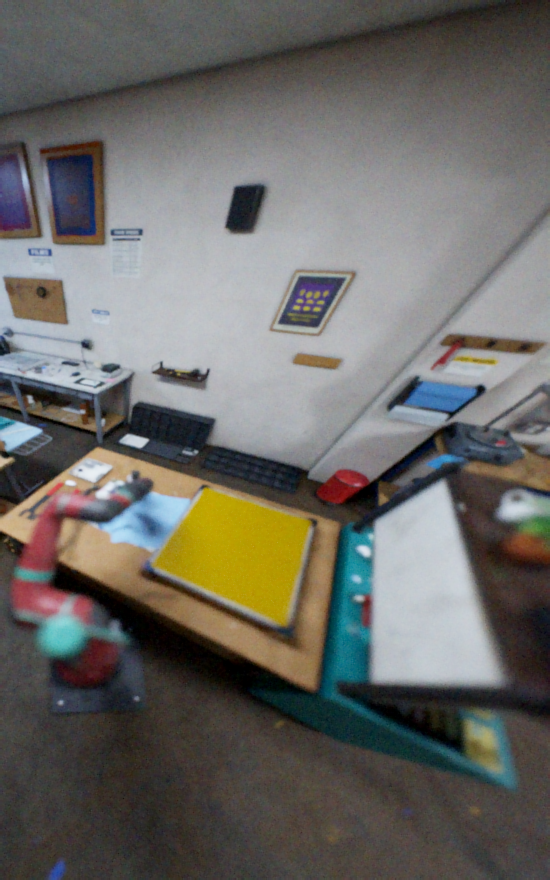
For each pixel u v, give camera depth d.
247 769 1.315
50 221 2.359
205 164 1.733
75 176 2.056
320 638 1.061
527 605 0.636
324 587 1.215
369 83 1.306
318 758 1.342
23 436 2.122
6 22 1.155
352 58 1.282
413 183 1.443
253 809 1.223
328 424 2.539
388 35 1.210
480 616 0.657
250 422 2.898
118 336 2.889
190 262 2.137
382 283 1.749
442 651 0.694
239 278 2.068
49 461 3.141
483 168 1.327
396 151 1.400
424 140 1.344
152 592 1.201
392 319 1.846
